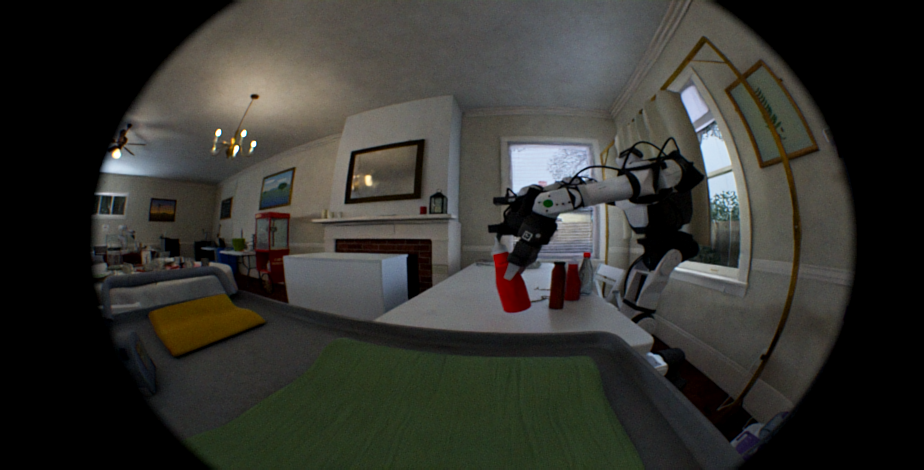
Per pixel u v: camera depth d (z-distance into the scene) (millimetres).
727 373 523
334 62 1193
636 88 1409
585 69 1400
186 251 3007
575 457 73
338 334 286
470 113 2465
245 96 1159
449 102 2084
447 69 1590
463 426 120
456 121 2298
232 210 3618
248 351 169
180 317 135
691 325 1052
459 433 111
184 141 1225
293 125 2229
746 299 604
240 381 107
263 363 157
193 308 175
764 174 445
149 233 1605
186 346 96
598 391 146
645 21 477
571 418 119
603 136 2228
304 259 1149
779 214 392
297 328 278
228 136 1824
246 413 66
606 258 2146
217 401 60
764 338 376
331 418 105
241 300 343
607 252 2142
